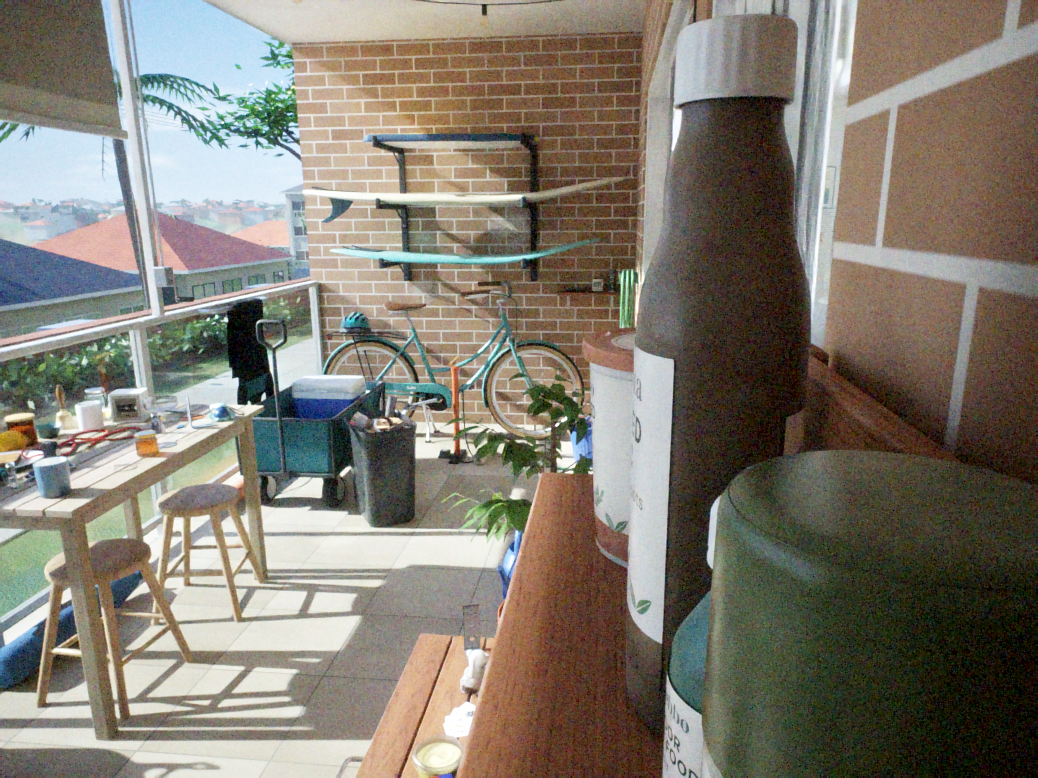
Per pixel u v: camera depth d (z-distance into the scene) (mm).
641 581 266
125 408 2791
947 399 338
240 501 4024
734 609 98
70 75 2906
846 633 84
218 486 2968
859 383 457
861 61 468
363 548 3444
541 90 4862
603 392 391
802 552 87
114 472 2261
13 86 2635
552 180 4993
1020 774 82
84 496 2067
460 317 5296
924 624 80
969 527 90
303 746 2163
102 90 3087
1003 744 81
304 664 2557
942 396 343
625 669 316
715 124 243
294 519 3779
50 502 2025
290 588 3079
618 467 392
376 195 4638
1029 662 79
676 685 193
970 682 80
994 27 304
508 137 4463
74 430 2708
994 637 78
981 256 310
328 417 4275
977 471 109
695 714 185
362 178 5133
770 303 227
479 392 5417
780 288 228
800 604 87
